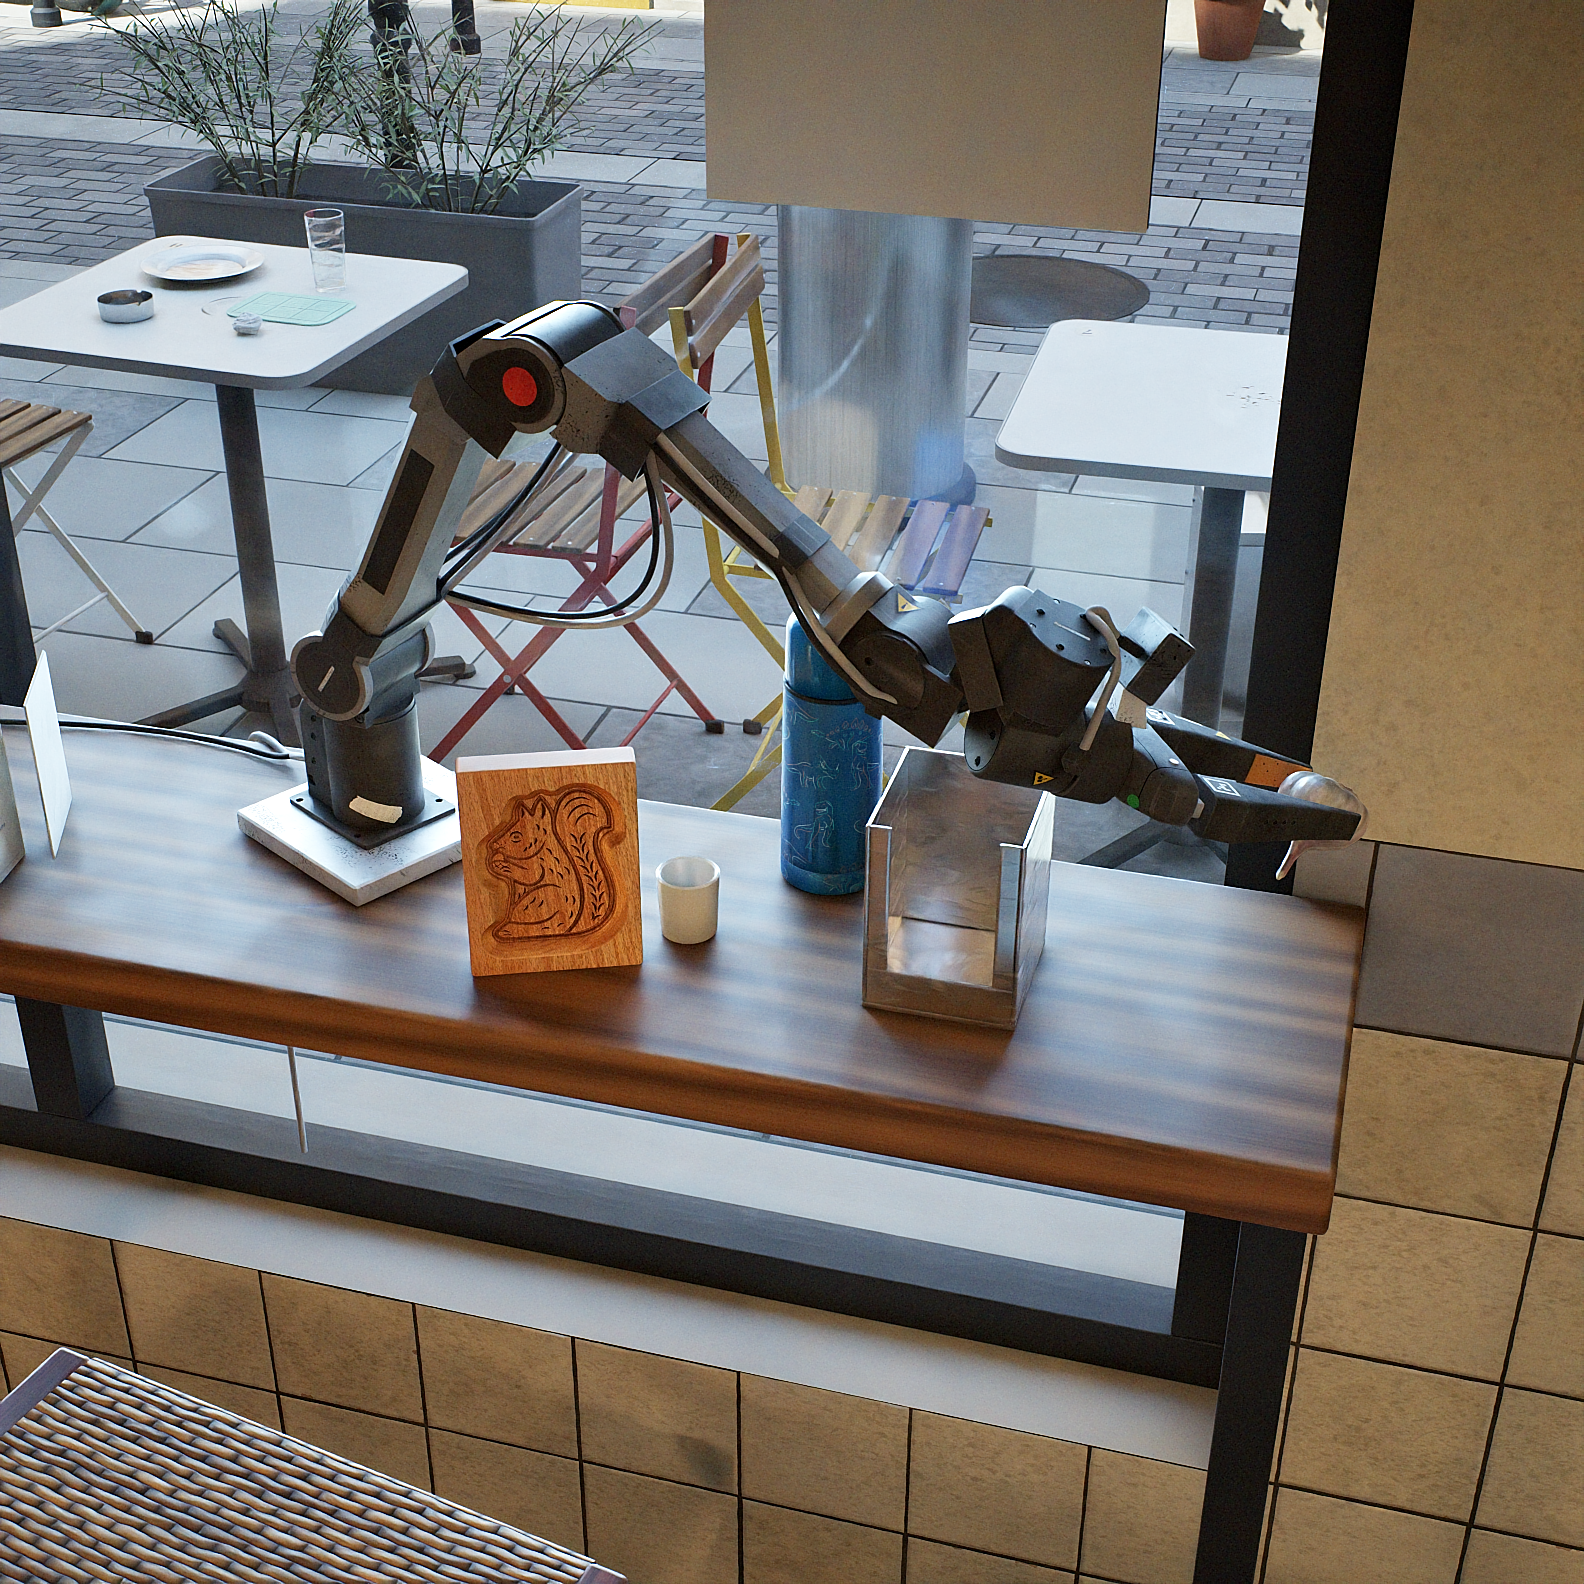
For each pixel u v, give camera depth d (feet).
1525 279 4.176
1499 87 4.028
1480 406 4.313
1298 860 4.899
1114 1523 6.028
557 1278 6.471
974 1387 6.097
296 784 5.354
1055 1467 5.989
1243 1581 4.908
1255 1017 4.526
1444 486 4.408
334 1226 6.666
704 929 4.736
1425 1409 5.540
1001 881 4.314
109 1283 6.717
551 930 4.641
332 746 4.965
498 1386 6.453
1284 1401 5.655
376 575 4.696
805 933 4.792
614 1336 6.264
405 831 5.037
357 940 4.761
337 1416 6.718
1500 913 4.824
